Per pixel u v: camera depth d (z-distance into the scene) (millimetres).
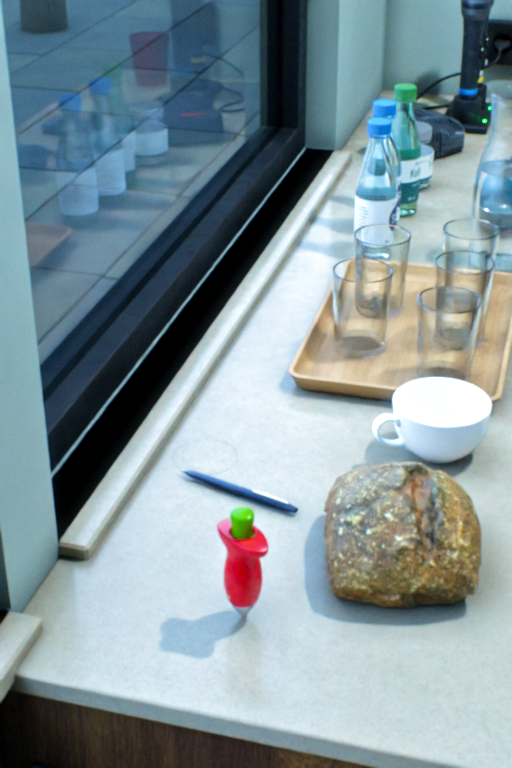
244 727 979
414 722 974
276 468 1296
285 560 1158
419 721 975
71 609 1097
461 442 1263
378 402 1416
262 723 974
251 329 1581
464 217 1917
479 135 2274
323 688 1008
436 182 2056
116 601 1106
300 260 1774
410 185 1891
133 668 1030
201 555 1165
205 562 1155
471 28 2212
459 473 1286
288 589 1120
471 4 2185
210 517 1219
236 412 1397
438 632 1068
